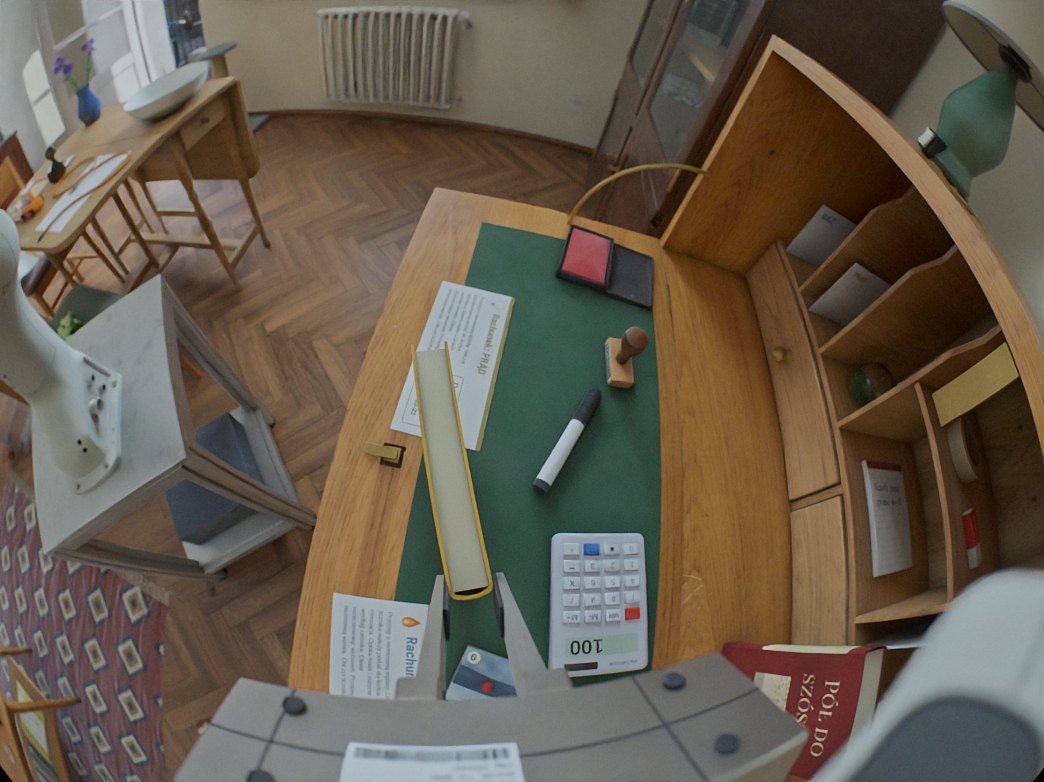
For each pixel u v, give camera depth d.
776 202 0.500
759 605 0.373
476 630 0.324
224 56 1.313
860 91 0.431
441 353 0.221
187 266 1.278
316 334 1.253
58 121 0.962
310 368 1.192
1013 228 0.220
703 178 0.500
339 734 0.056
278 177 1.609
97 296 0.662
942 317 0.320
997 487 0.232
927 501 0.356
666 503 0.419
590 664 0.307
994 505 0.228
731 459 0.461
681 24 0.737
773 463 0.470
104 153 0.554
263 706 0.058
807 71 0.253
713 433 0.475
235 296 1.259
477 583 0.168
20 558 0.491
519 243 0.565
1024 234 0.200
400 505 0.369
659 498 0.419
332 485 0.364
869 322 0.370
